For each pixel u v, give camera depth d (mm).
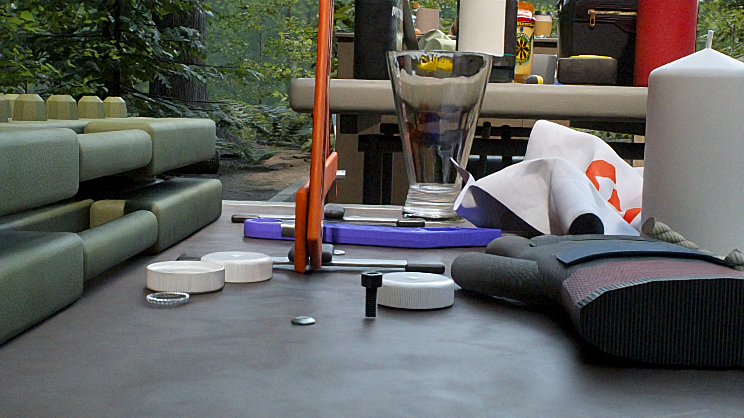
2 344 397
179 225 684
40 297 426
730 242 600
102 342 404
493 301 513
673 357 385
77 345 398
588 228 730
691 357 385
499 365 385
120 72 8931
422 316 471
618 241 505
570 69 1261
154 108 8525
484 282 506
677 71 601
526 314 483
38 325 431
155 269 531
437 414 321
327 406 327
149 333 422
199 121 779
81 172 485
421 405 331
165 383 348
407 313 477
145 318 451
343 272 590
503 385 357
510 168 721
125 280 544
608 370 382
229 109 8565
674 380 370
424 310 486
